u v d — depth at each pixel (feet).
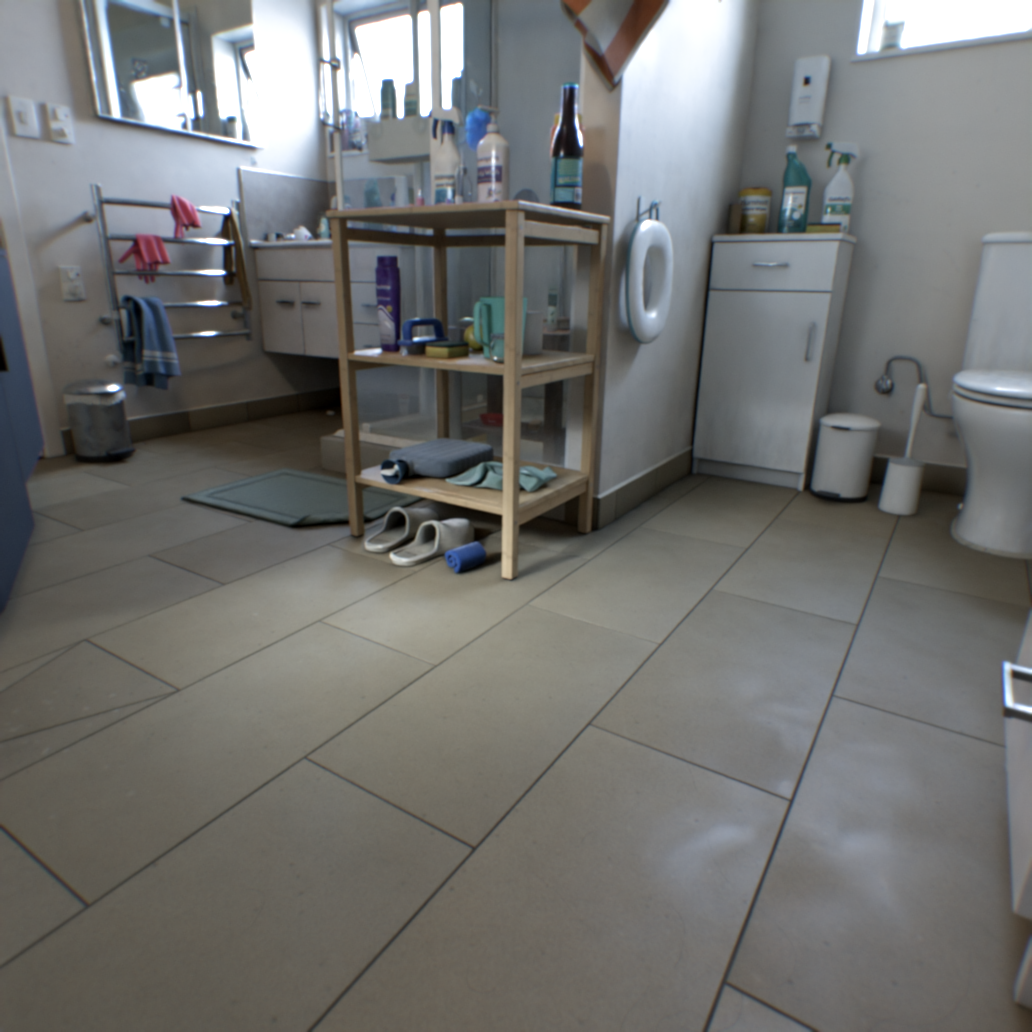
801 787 3.119
